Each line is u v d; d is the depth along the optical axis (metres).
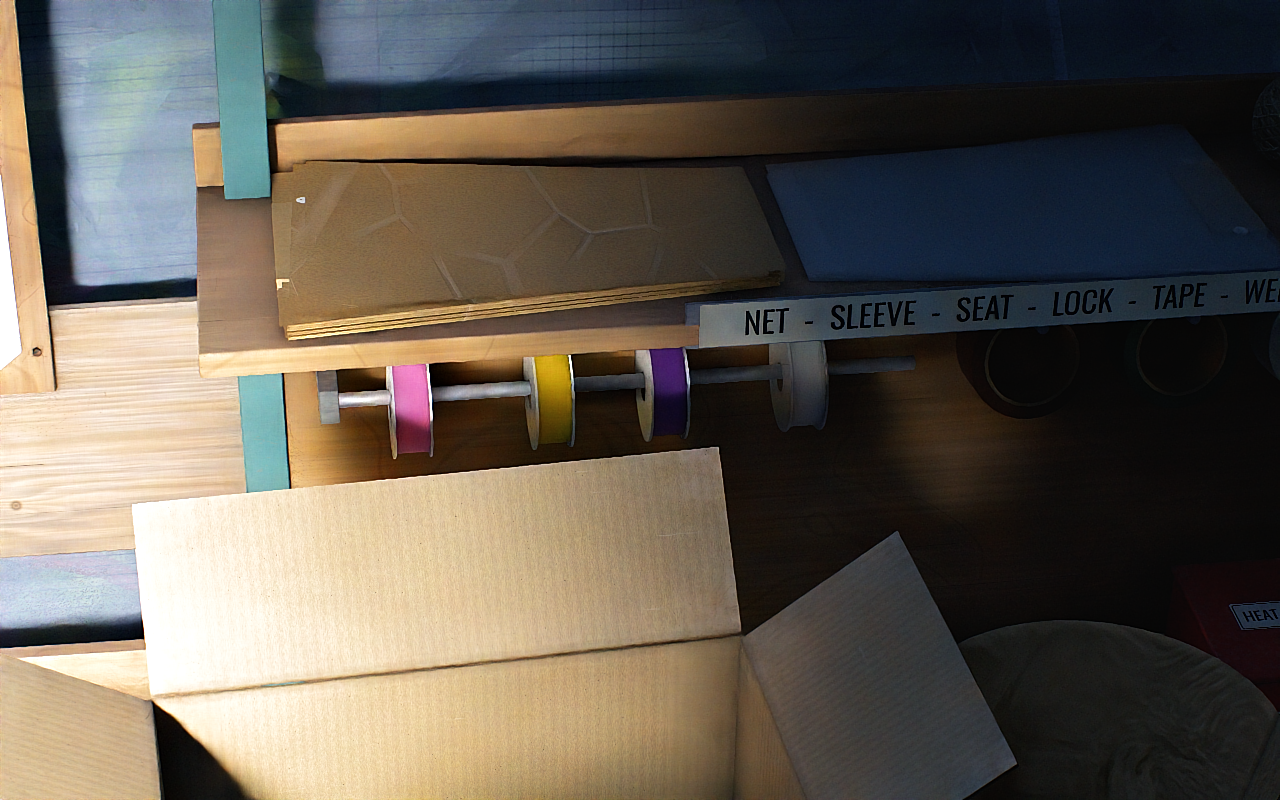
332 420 1.993
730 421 2.141
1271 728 1.666
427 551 1.693
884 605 1.660
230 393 2.132
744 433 2.150
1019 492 2.227
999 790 1.781
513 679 1.701
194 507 1.671
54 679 1.610
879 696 1.604
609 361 2.093
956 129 2.054
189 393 2.126
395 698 1.689
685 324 1.806
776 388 2.065
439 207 1.911
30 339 2.065
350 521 1.688
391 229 1.879
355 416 2.081
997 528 2.244
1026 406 2.093
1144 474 2.240
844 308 1.819
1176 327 2.165
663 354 2.004
